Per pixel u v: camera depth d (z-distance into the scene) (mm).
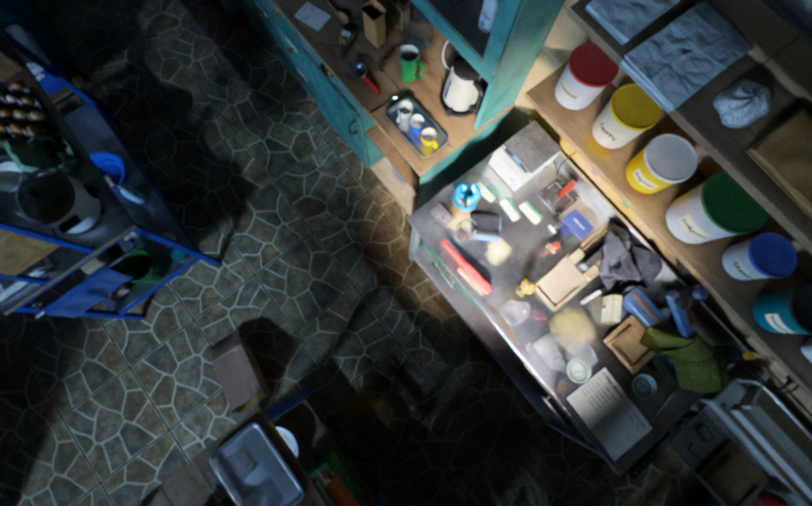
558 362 1571
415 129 1668
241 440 1495
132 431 2285
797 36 848
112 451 2262
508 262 1653
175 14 2874
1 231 1273
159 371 2356
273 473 1473
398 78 1771
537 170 1636
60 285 2455
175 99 2731
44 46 2503
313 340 2405
